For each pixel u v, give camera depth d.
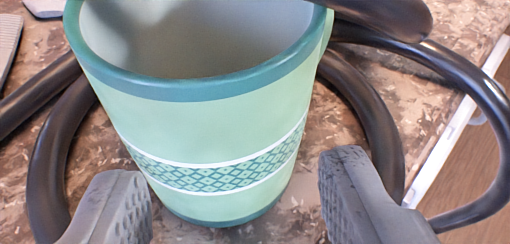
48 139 0.209
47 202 0.185
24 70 0.268
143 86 0.108
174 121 0.119
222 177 0.147
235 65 0.208
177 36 0.189
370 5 0.124
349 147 0.097
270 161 0.153
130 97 0.114
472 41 0.287
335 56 0.251
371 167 0.089
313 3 0.135
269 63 0.111
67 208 0.194
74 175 0.214
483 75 0.245
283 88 0.122
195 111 0.114
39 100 0.235
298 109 0.142
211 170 0.142
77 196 0.206
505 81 1.537
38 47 0.284
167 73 0.199
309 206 0.202
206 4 0.182
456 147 1.334
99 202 0.084
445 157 0.579
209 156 0.135
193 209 0.175
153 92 0.109
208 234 0.193
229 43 0.198
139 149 0.143
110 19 0.154
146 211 0.100
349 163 0.090
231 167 0.143
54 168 0.201
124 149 0.225
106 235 0.075
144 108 0.116
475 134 1.369
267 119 0.129
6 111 0.221
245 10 0.181
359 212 0.075
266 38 0.185
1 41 0.270
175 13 0.180
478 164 1.289
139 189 0.098
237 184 0.155
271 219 0.198
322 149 0.225
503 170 0.284
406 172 0.217
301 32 0.157
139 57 0.178
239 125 0.124
